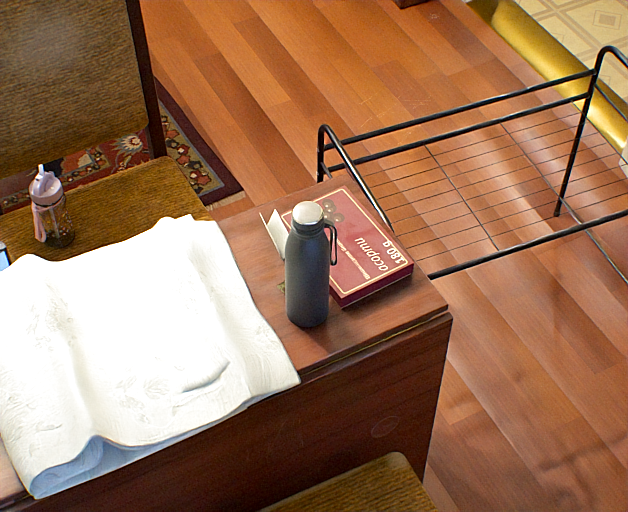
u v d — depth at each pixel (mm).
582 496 2303
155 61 3321
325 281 1608
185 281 1676
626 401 2470
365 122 3131
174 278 1700
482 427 2421
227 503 1789
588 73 2466
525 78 3273
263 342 1631
